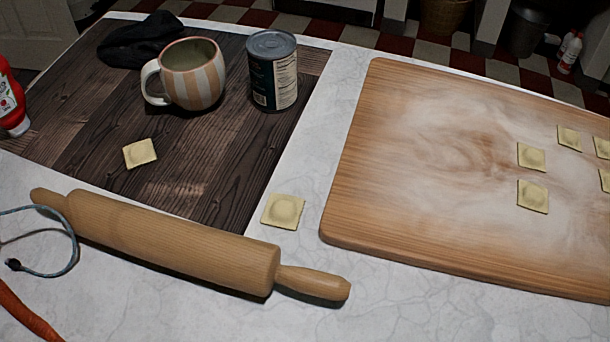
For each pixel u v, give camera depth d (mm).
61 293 406
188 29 712
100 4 2315
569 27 2094
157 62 516
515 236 430
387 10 2000
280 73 513
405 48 2032
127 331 385
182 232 396
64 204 416
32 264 425
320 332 390
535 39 1889
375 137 520
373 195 465
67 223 412
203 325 393
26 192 491
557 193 465
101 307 399
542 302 399
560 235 428
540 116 550
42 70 1978
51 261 430
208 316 399
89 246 444
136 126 561
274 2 2177
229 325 394
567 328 377
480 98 569
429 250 422
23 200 483
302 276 384
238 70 633
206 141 541
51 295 403
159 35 687
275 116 569
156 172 510
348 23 2170
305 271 388
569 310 390
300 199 482
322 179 504
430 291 414
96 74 640
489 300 405
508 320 390
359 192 468
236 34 696
